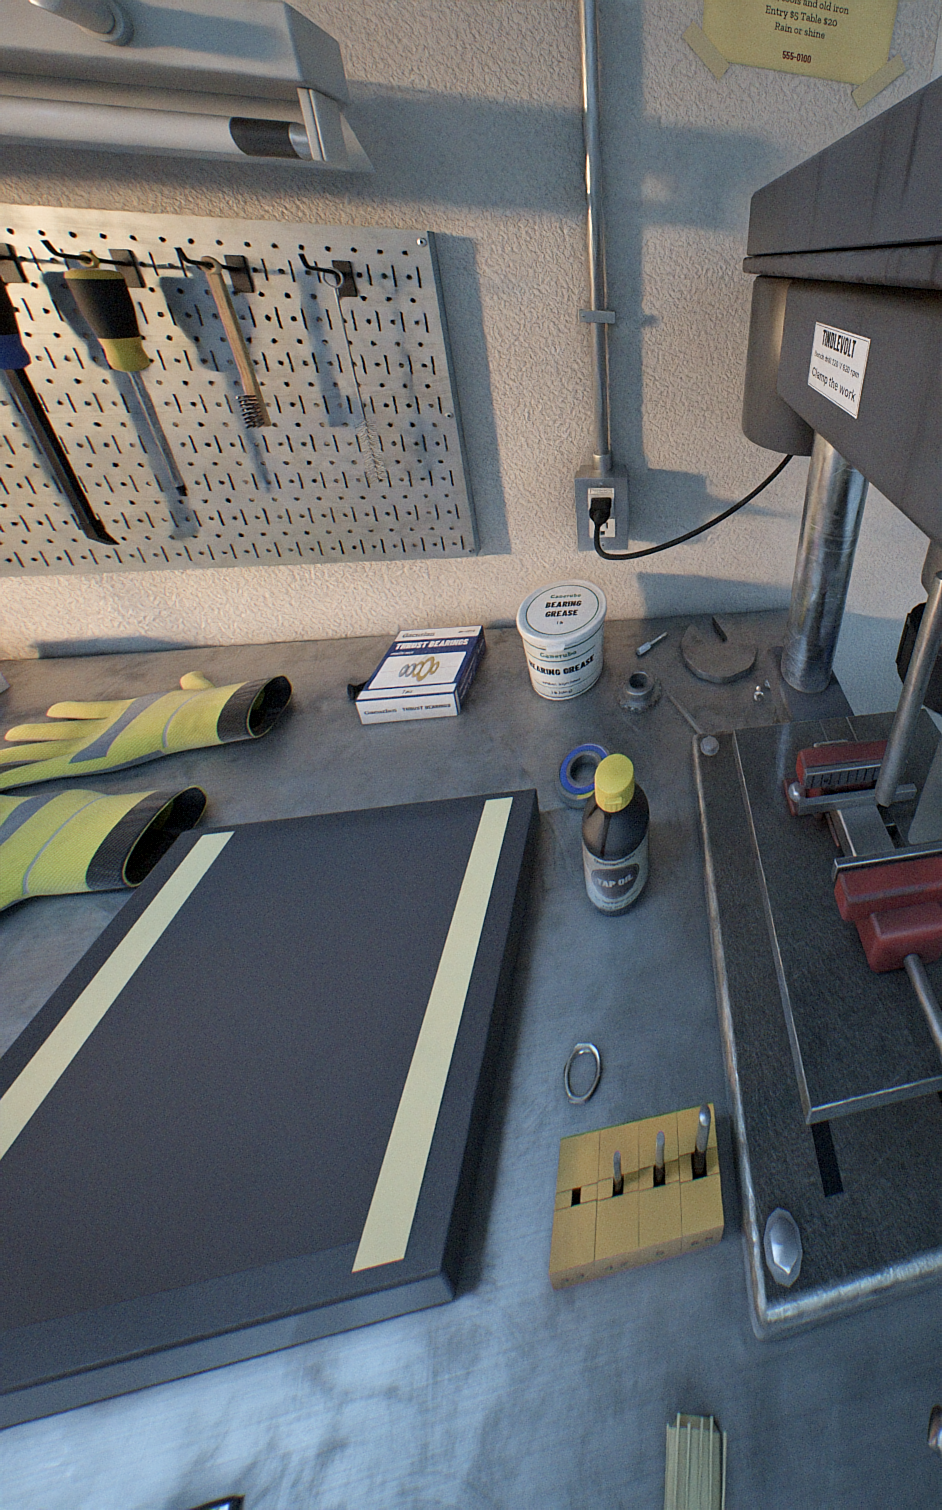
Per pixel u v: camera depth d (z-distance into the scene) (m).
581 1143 0.274
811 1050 0.212
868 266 0.194
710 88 0.498
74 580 0.585
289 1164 0.253
